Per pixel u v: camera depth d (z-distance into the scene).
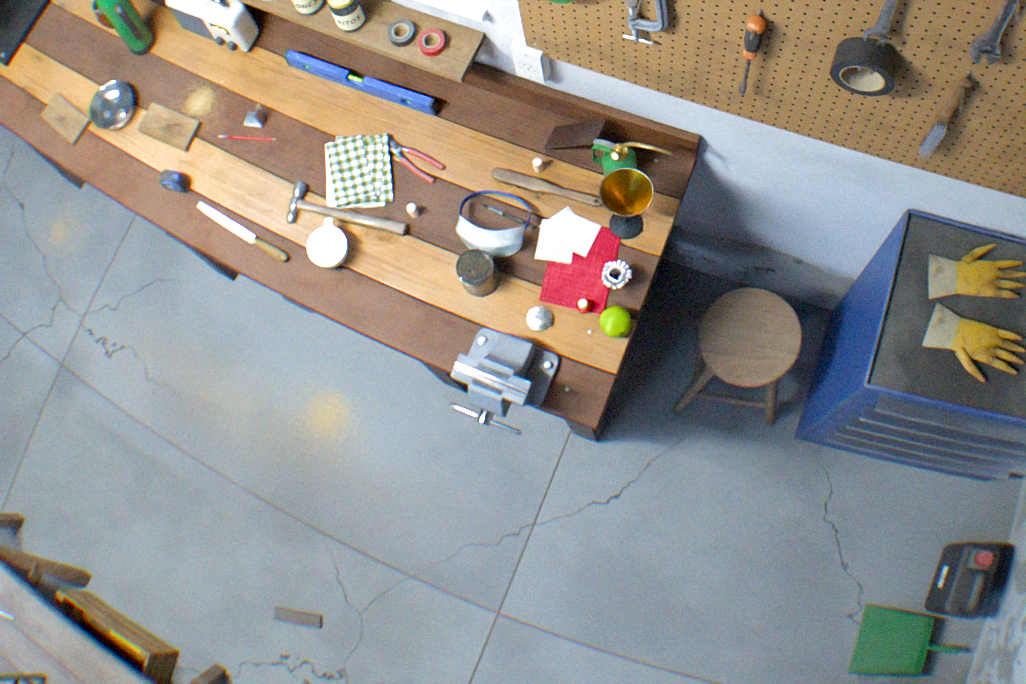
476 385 1.605
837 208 2.104
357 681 1.909
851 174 1.943
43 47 2.149
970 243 1.928
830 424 2.154
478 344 1.774
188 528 2.127
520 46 1.908
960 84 1.469
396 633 2.027
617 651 2.051
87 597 1.844
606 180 1.860
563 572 2.197
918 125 1.655
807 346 2.652
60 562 1.943
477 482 2.348
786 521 2.314
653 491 2.364
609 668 2.016
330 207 1.933
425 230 1.935
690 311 2.713
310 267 1.859
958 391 1.721
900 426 1.831
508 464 2.390
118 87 2.072
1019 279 1.874
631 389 2.555
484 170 2.032
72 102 2.054
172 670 1.801
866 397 1.800
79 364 2.395
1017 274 1.863
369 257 1.886
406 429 2.429
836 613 2.132
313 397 2.457
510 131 2.095
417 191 1.990
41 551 1.948
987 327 1.788
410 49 1.934
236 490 2.235
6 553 1.626
